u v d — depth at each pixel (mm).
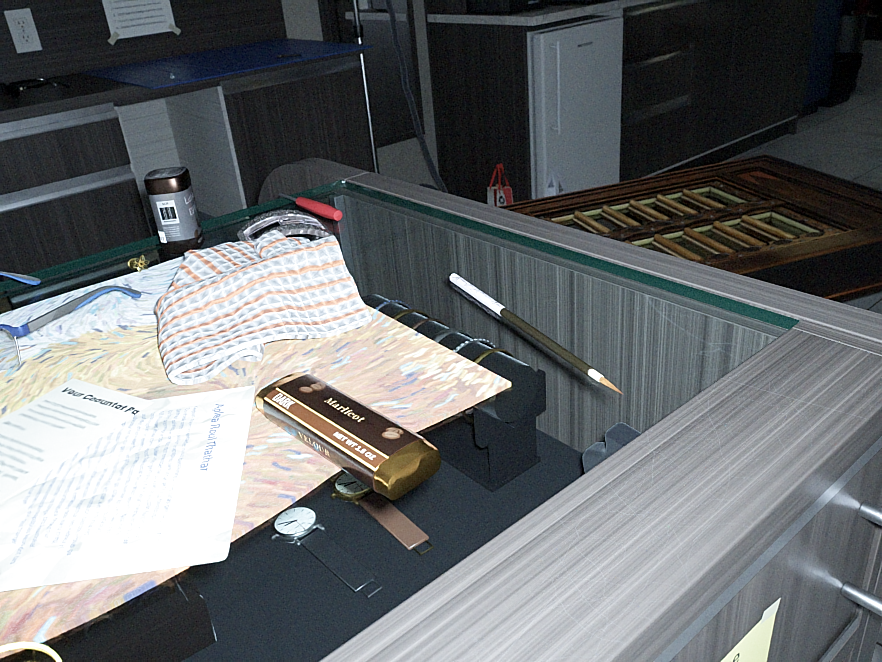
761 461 361
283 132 2355
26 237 1972
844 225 2047
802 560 397
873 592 511
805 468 354
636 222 2215
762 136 4188
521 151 2981
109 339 531
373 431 374
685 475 357
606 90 3084
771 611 387
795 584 402
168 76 2085
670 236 2143
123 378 480
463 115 3164
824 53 4487
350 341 498
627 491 350
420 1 3097
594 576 307
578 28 2871
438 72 3187
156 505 365
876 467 435
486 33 2896
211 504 362
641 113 3349
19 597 319
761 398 407
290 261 527
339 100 2449
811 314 484
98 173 2054
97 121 1993
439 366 460
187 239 674
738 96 3792
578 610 292
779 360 439
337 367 469
